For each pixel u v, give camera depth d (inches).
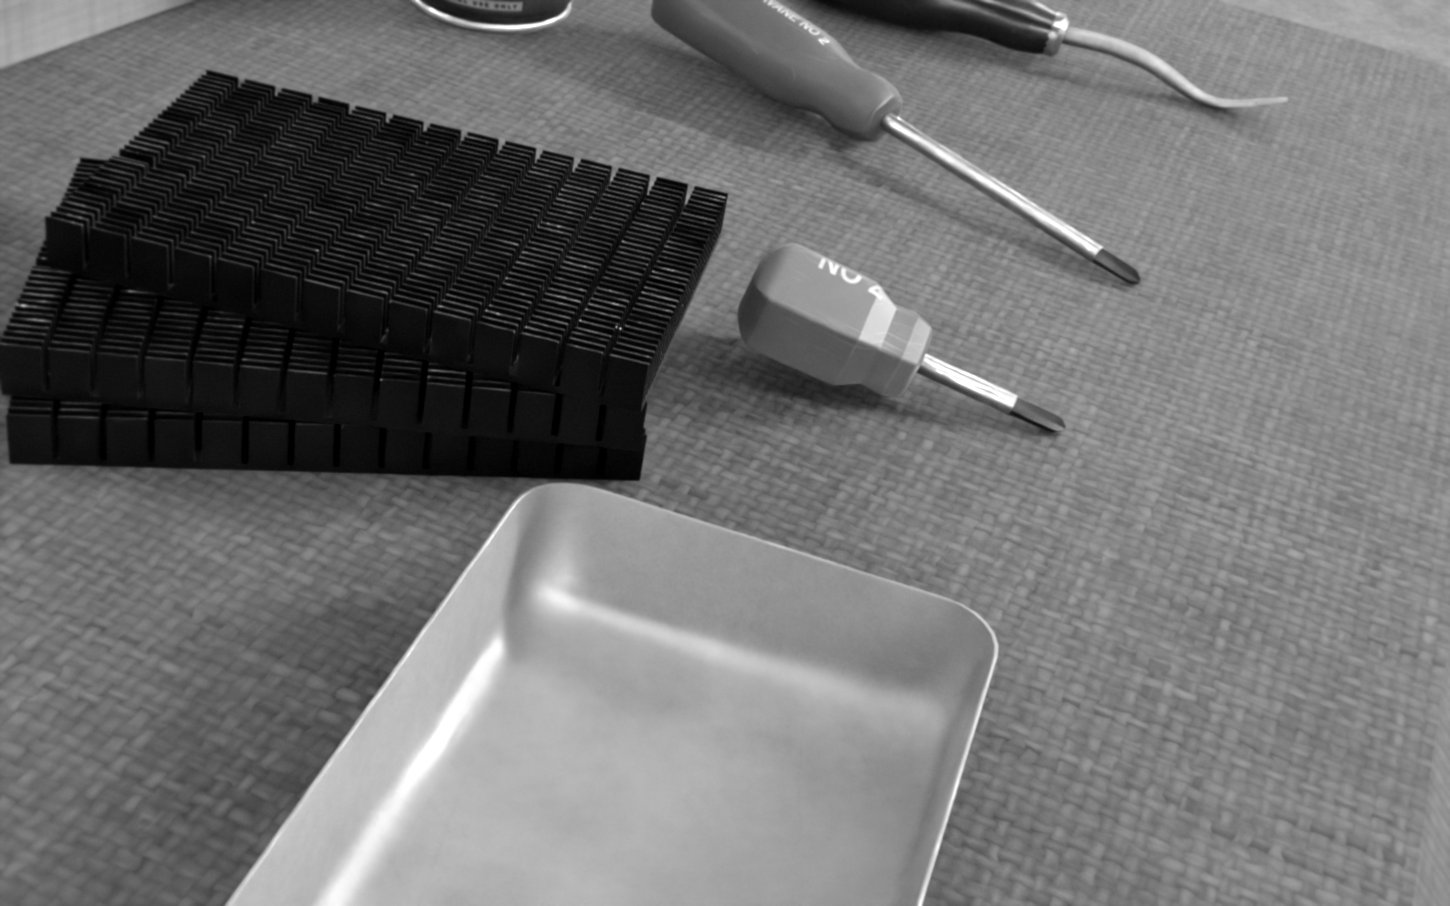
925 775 16.33
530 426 18.43
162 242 18.35
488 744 15.93
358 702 16.15
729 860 15.31
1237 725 17.65
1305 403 22.48
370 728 14.53
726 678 17.04
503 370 18.23
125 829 14.67
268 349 18.13
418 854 14.87
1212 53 30.84
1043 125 27.61
